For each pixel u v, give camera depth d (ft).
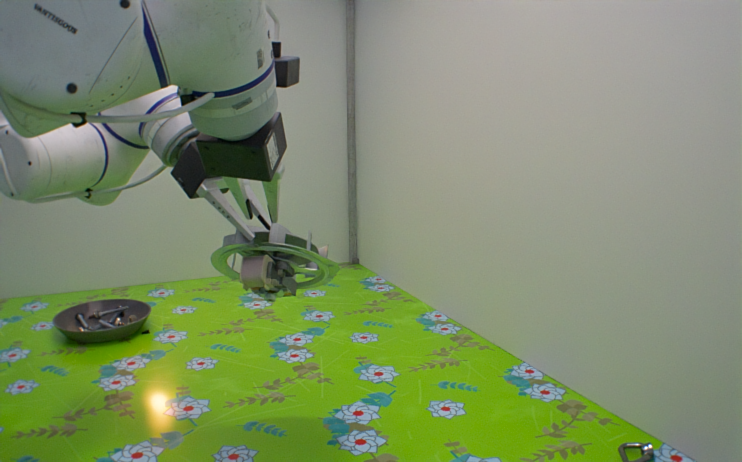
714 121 2.182
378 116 5.241
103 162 2.517
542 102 3.179
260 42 1.645
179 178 2.477
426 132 4.449
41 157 2.145
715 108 2.169
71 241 4.878
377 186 5.406
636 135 2.583
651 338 2.598
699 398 2.346
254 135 1.931
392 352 3.742
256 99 1.753
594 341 2.963
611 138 2.732
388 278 5.366
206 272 5.473
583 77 2.859
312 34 5.476
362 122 5.598
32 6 0.901
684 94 2.304
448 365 3.532
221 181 2.519
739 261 2.132
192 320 4.309
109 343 3.806
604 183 2.808
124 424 2.753
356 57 5.590
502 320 3.740
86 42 0.954
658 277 2.538
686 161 2.337
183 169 2.460
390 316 4.427
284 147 2.105
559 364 3.240
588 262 2.964
